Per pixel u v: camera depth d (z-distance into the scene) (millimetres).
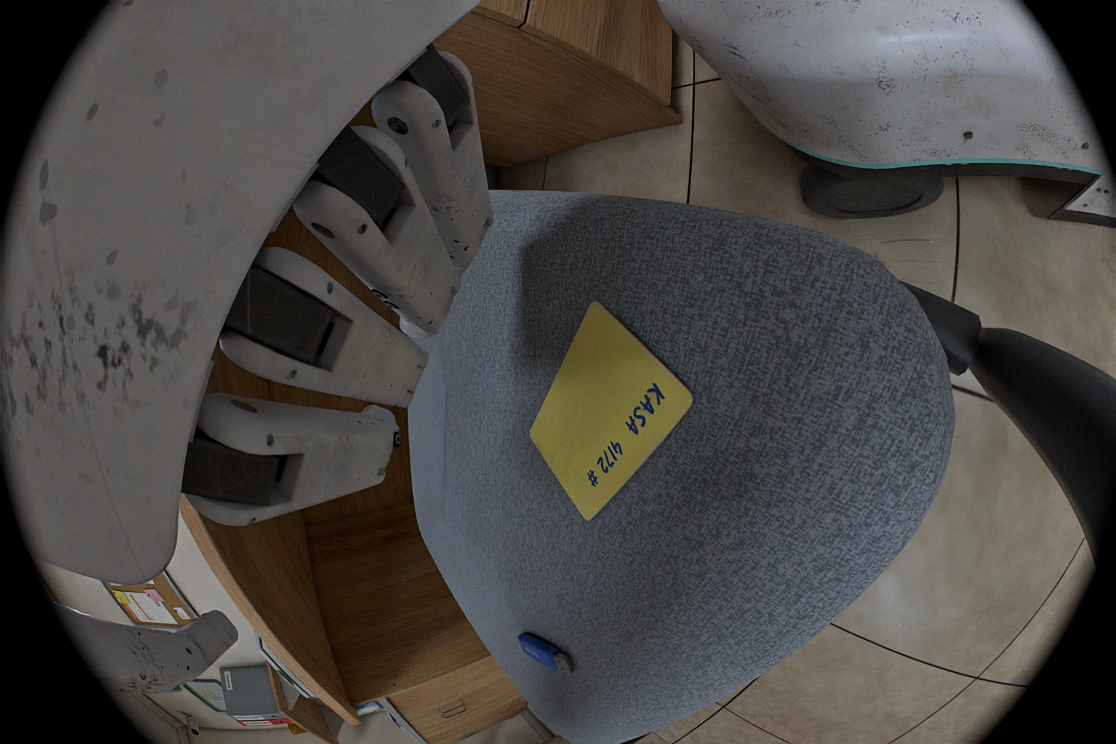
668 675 100
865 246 346
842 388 61
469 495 234
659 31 419
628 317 109
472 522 238
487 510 212
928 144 117
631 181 652
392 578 738
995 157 82
